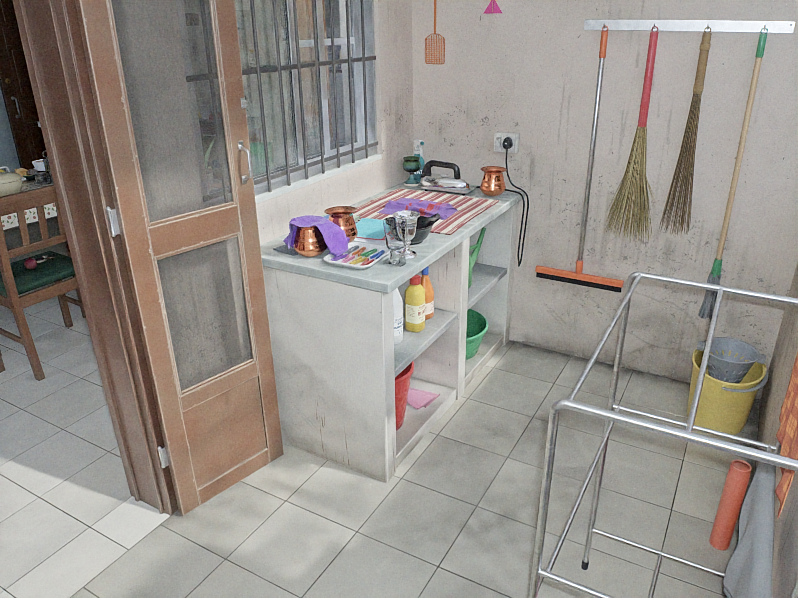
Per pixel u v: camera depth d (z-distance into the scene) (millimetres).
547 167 2807
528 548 1970
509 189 2925
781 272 2485
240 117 1855
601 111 2603
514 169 2888
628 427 2545
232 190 1907
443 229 2363
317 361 2201
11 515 2115
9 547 1981
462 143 2969
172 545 1994
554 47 2601
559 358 3067
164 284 1827
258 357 2165
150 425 1955
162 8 1602
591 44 2525
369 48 2678
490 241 3006
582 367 2986
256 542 2005
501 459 2373
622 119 2574
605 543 1983
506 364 3021
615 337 2946
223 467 2188
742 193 2451
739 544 1303
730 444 878
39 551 1967
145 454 2040
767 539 1200
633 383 2850
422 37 2871
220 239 1920
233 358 2097
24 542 2001
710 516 2080
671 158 2535
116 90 1561
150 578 1873
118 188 1634
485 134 2895
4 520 2091
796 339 1979
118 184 1631
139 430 2001
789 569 1277
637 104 2524
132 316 1814
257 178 2217
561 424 2571
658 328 2826
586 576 1865
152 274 1775
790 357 2028
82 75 1532
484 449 2430
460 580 1861
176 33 1649
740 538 1439
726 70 2323
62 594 1817
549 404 2705
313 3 2252
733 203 2481
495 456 2390
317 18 2369
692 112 2401
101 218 1682
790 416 1104
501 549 1968
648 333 2858
